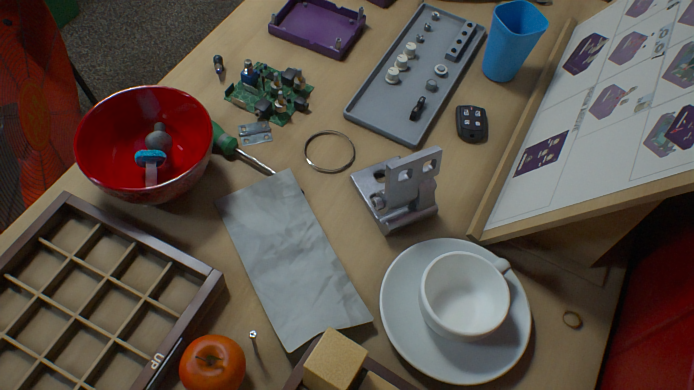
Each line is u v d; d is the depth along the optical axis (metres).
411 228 0.637
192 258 0.565
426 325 0.565
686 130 0.461
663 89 0.530
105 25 2.016
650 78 0.562
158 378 0.509
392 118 0.724
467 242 0.607
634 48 0.635
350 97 0.744
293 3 0.837
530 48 0.722
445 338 0.559
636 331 0.540
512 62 0.735
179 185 0.567
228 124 0.704
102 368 0.520
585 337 0.578
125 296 0.560
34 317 0.542
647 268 0.591
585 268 0.618
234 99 0.715
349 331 0.565
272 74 0.750
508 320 0.569
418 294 0.546
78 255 0.574
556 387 0.547
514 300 0.578
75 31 1.989
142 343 0.535
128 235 0.575
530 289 0.604
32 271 0.569
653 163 0.466
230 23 0.810
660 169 0.453
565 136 0.623
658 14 0.645
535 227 0.549
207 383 0.477
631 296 0.596
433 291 0.578
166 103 0.641
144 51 1.955
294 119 0.716
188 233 0.615
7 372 0.512
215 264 0.596
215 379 0.478
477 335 0.509
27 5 1.343
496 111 0.747
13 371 0.513
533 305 0.594
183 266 0.566
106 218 0.584
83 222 0.604
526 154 0.670
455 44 0.796
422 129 0.717
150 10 2.076
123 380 0.515
